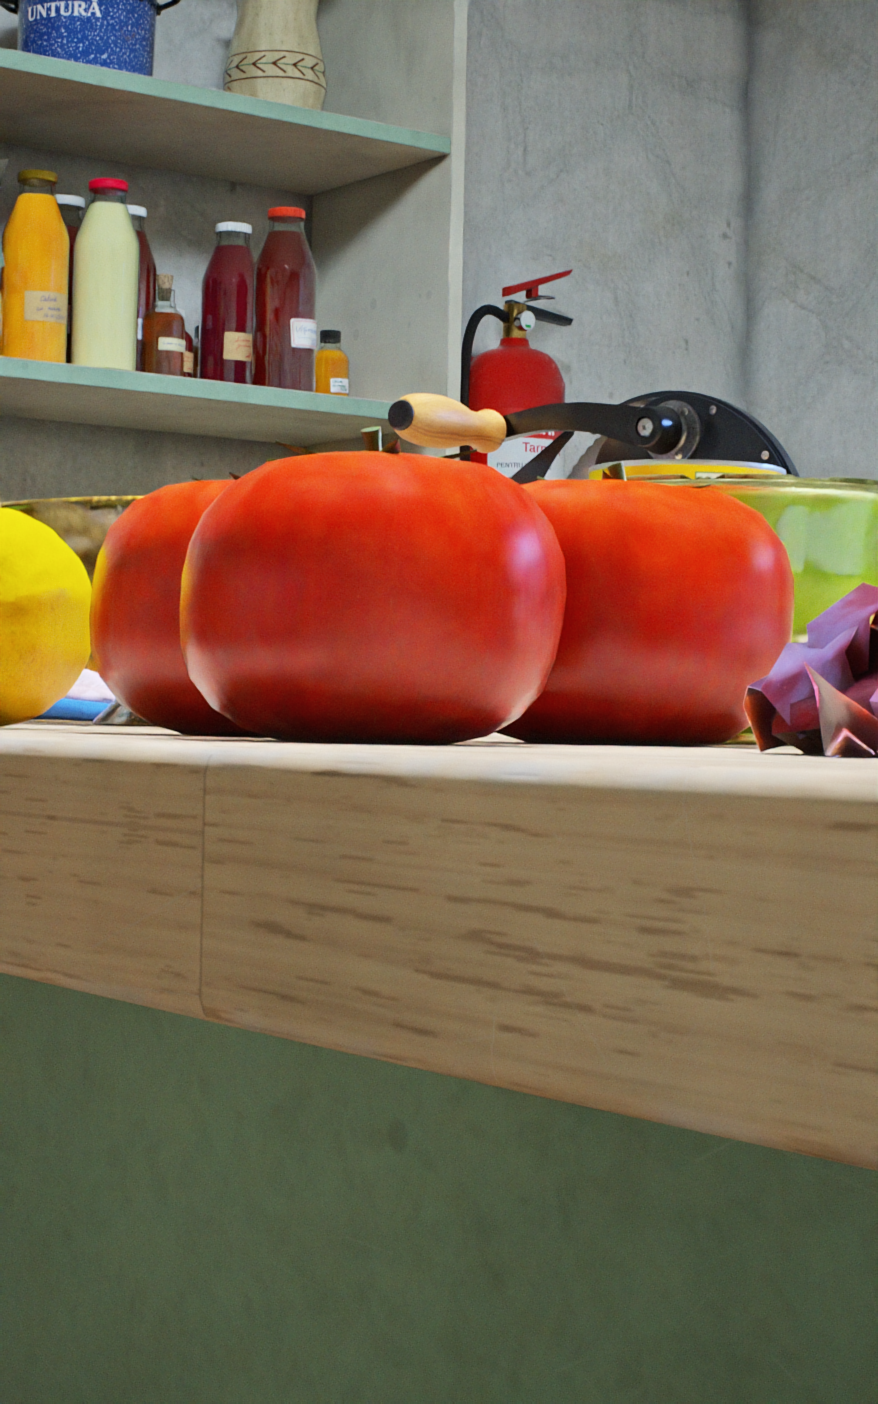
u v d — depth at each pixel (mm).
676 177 3571
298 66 2887
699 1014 251
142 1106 506
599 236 3474
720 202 3627
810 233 3544
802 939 239
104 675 498
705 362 3601
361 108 3075
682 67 3577
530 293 3265
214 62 3082
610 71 3494
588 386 3462
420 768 295
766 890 243
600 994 264
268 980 321
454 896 287
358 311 3066
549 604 413
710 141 3610
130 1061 510
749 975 245
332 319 3116
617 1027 261
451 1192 415
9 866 387
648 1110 258
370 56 3061
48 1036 542
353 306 3076
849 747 356
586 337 3460
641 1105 258
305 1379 451
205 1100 484
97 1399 519
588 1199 384
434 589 394
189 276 3059
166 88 2669
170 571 475
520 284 3245
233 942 328
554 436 3203
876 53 3441
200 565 410
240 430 2999
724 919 248
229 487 418
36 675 551
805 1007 238
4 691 549
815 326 3533
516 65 3387
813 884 237
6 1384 556
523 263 3392
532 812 275
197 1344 484
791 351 3570
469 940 284
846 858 234
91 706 967
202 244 3074
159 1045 500
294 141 2865
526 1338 396
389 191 3016
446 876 288
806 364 3546
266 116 2749
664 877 256
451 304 2907
